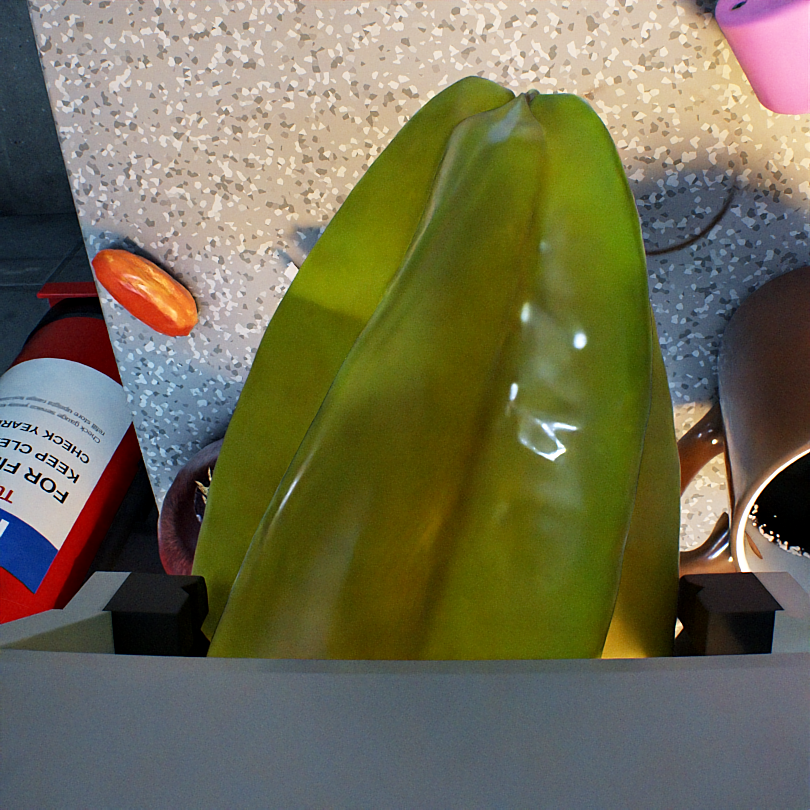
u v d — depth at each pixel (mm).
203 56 348
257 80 351
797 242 354
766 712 82
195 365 422
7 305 1253
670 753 76
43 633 119
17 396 770
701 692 86
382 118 352
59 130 372
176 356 421
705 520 428
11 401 765
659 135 341
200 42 346
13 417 748
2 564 653
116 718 82
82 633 124
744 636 128
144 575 141
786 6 260
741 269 363
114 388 807
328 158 364
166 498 404
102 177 380
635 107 337
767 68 275
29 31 1309
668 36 322
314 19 336
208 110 359
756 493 297
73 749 77
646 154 345
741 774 73
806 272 351
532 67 335
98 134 370
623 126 341
